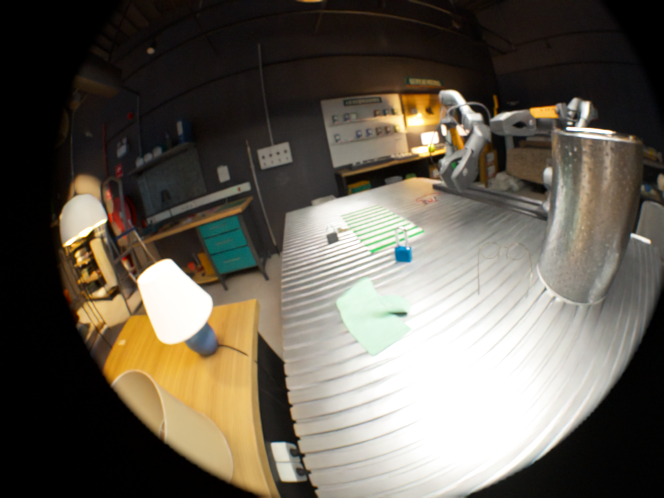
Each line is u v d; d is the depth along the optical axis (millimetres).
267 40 1905
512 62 2951
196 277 1755
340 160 2650
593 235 148
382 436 114
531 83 2761
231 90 1920
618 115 956
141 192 1567
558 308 191
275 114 2225
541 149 2314
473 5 2640
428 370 202
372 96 2618
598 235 139
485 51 3329
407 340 268
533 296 250
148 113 1410
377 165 2436
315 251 649
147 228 1443
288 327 338
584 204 165
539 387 89
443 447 73
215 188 2107
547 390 75
